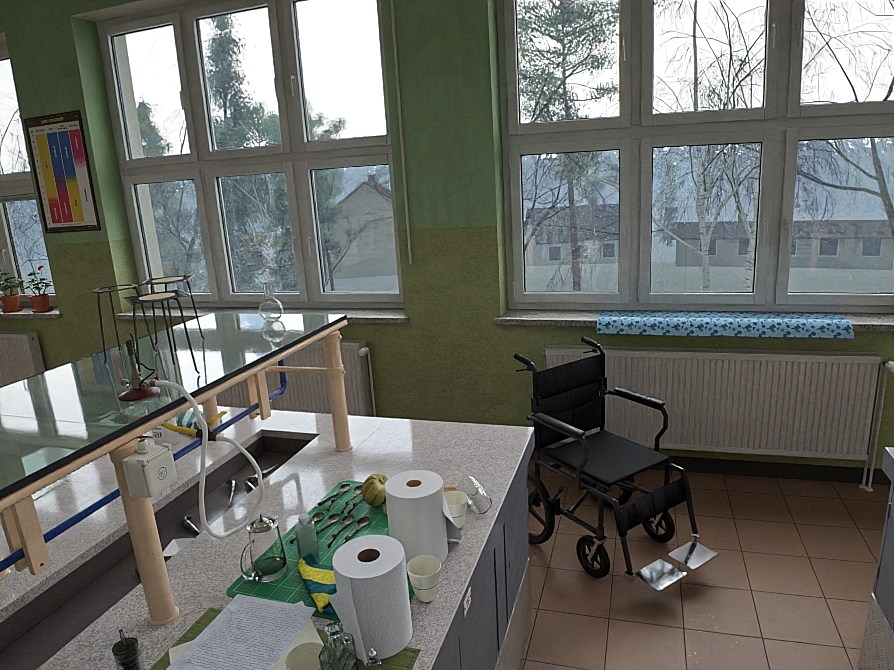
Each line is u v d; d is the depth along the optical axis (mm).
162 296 1537
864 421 3215
